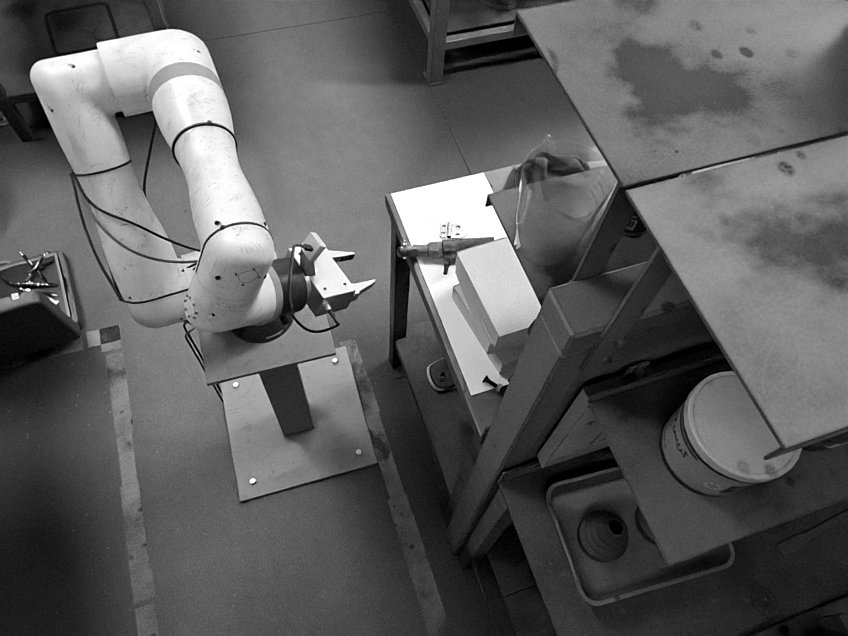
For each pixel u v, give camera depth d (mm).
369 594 1921
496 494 1301
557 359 776
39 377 2185
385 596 1921
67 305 2256
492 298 1236
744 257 524
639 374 859
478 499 1409
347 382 2228
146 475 2049
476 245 1293
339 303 1197
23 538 1941
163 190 2592
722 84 622
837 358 484
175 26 3057
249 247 941
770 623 1125
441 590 1939
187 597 1889
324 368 2248
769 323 495
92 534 1957
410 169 2724
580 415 907
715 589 1146
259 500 2033
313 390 2207
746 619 1126
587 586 1132
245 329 1467
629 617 1115
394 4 3233
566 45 636
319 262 1205
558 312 738
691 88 616
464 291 1335
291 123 2808
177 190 2597
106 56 1095
